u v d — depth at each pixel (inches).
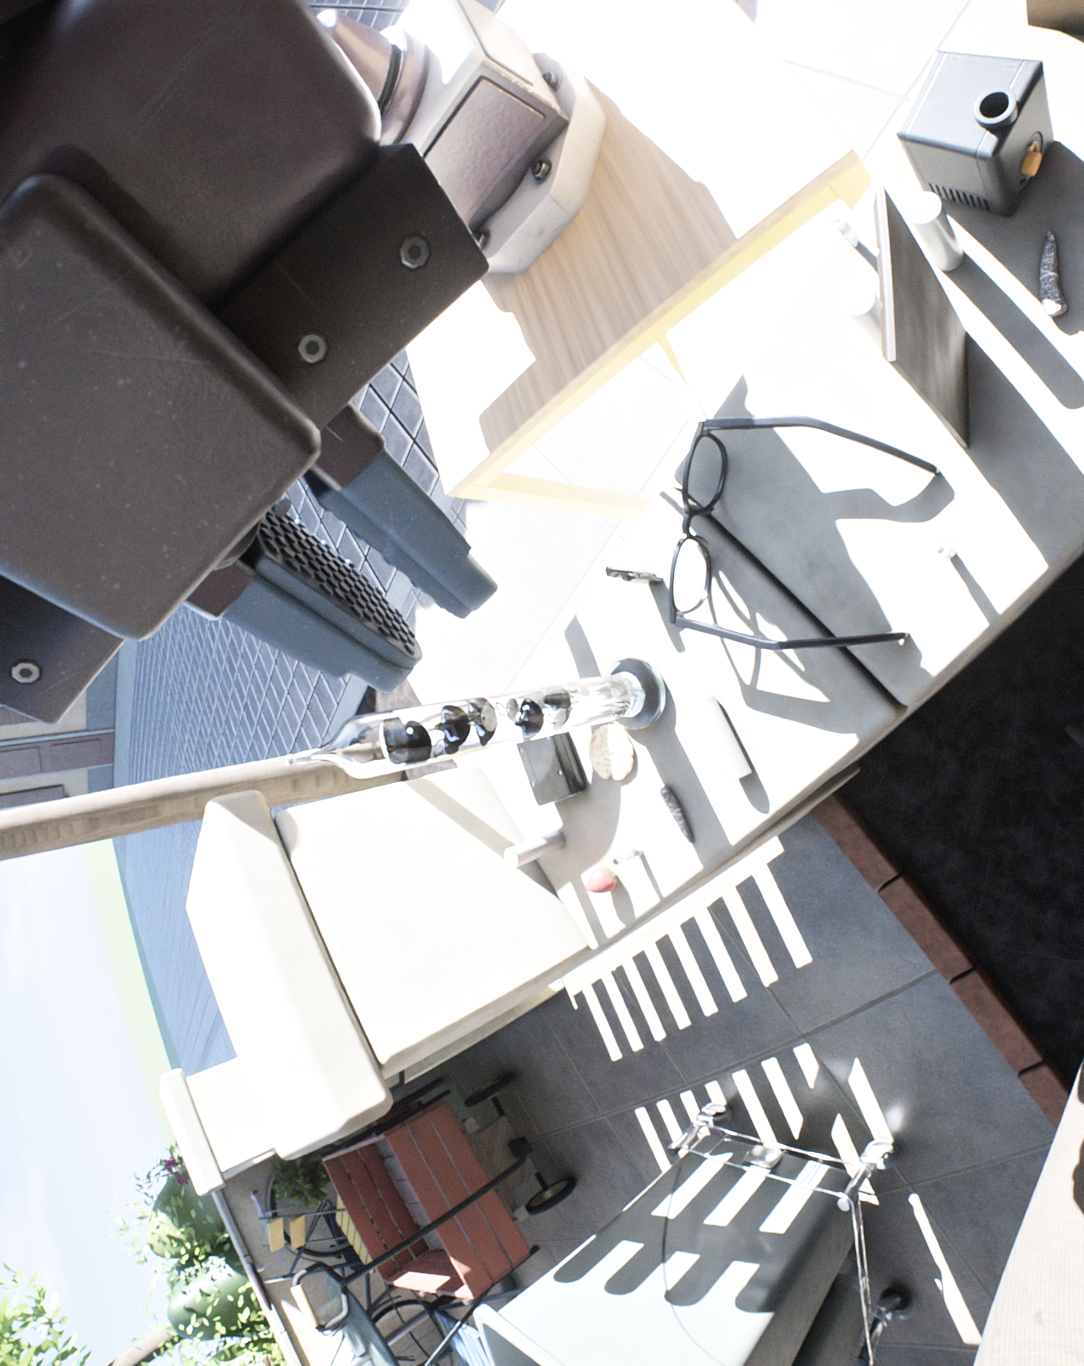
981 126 9.30
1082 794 34.34
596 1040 72.95
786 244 39.44
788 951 53.71
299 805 137.26
